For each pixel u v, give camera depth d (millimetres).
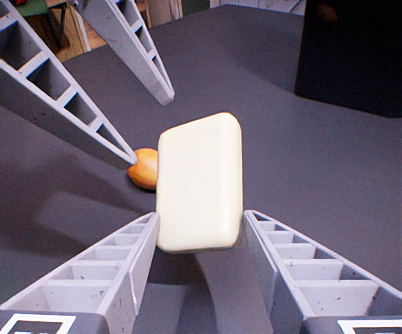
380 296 75
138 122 426
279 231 120
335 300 80
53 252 293
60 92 108
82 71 608
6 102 97
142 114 440
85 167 376
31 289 86
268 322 217
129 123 428
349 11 291
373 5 273
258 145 349
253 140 357
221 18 714
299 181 301
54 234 309
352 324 61
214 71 502
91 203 330
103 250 114
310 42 342
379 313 76
